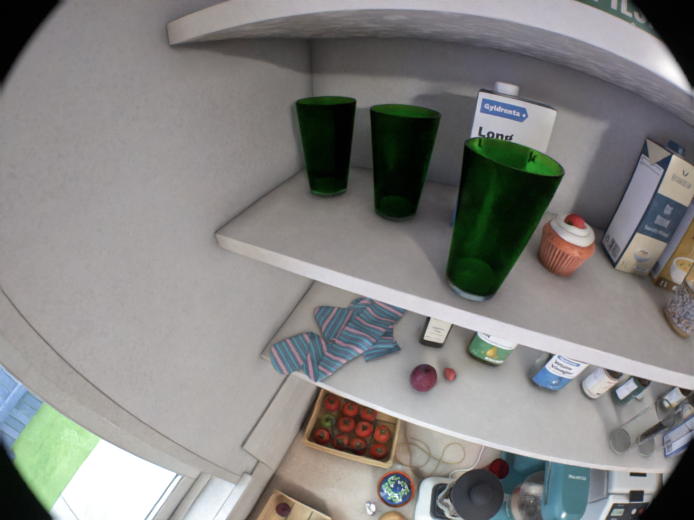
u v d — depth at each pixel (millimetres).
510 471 780
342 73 442
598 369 437
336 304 693
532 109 245
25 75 100
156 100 229
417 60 381
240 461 605
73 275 199
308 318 659
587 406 445
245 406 574
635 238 273
